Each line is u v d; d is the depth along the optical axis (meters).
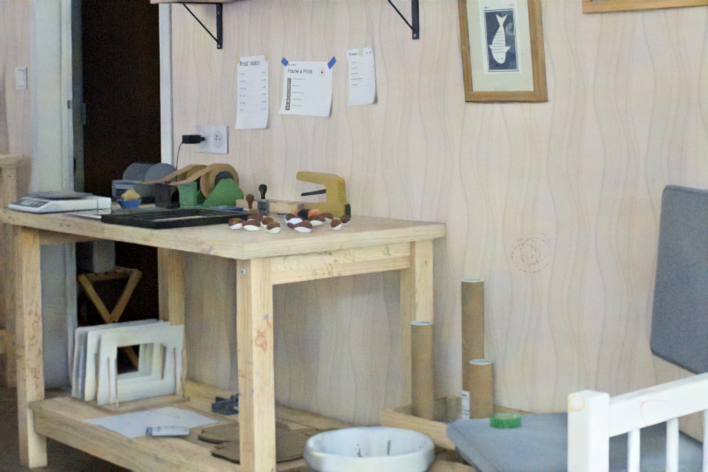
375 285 3.733
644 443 2.570
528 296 3.311
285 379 4.034
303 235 3.295
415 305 3.484
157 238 3.415
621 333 3.092
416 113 3.612
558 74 3.242
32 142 5.188
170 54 4.477
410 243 3.499
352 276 3.806
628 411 2.109
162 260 4.369
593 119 3.161
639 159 3.059
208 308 4.332
